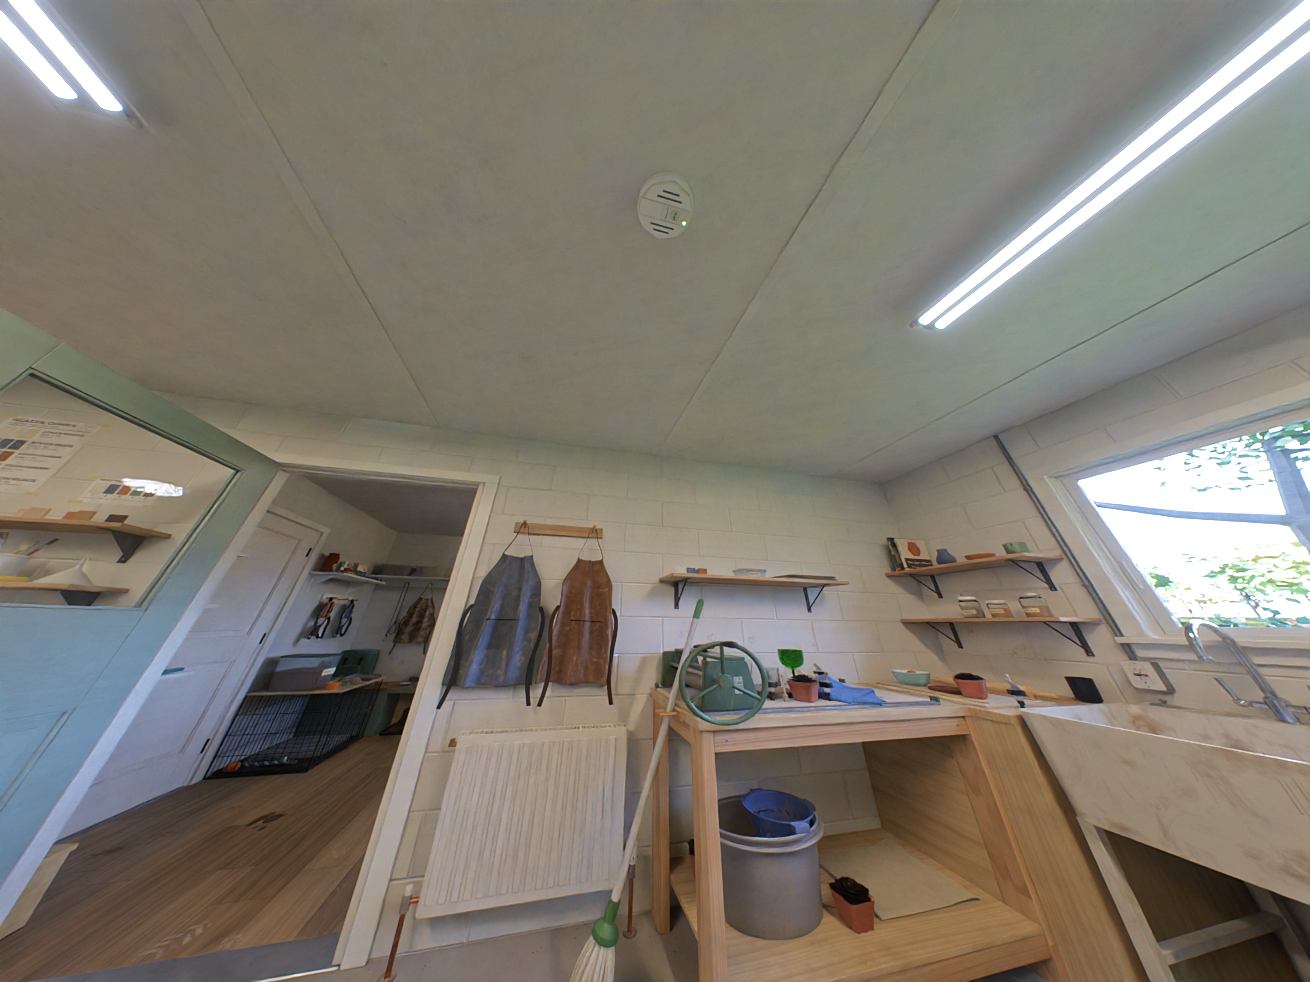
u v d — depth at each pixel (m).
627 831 1.220
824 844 1.297
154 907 1.125
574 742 1.222
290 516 2.369
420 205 0.843
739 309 1.108
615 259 0.962
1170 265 0.957
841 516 2.192
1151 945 0.819
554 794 1.147
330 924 1.072
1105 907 0.894
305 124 0.708
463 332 1.211
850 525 2.174
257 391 1.541
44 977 0.902
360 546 3.271
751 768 1.404
